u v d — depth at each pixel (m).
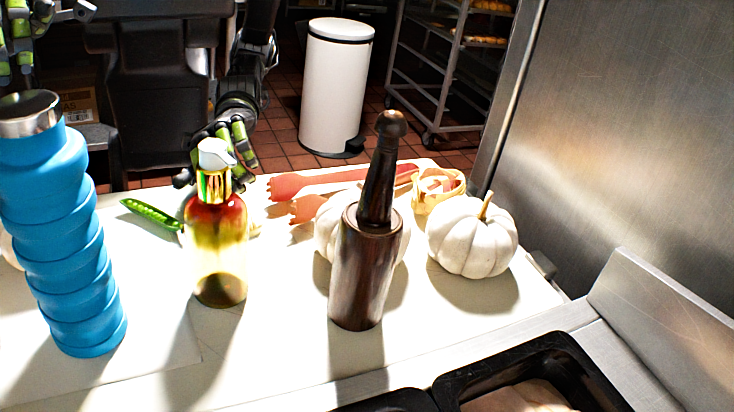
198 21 0.704
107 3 0.596
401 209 0.503
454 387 0.365
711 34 0.370
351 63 2.224
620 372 0.397
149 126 0.927
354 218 0.369
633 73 0.465
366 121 2.951
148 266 0.445
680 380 0.368
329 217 0.465
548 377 0.432
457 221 0.483
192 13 0.657
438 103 2.510
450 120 3.181
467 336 0.436
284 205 0.567
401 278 0.492
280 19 4.878
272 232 0.522
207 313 0.411
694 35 0.387
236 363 0.373
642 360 0.409
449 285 0.493
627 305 0.426
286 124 2.756
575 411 0.394
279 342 0.399
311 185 0.592
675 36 0.406
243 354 0.381
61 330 0.315
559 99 0.578
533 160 0.640
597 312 0.465
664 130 0.439
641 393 0.376
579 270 0.580
